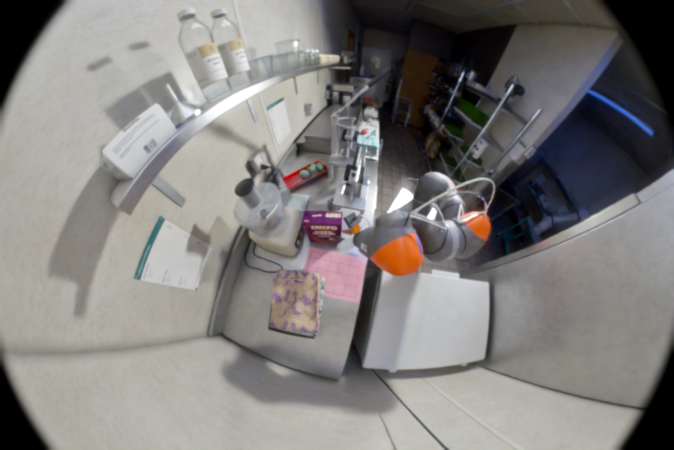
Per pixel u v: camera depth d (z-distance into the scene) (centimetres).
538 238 88.2
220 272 56.7
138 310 16.1
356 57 179.2
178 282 32.9
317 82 95.5
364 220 79.6
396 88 319.7
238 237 66.0
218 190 47.8
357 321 98.2
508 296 47.3
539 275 29.5
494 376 29.2
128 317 12.3
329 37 69.7
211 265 50.5
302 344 53.8
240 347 50.9
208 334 44.6
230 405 17.1
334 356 51.5
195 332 38.2
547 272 25.0
